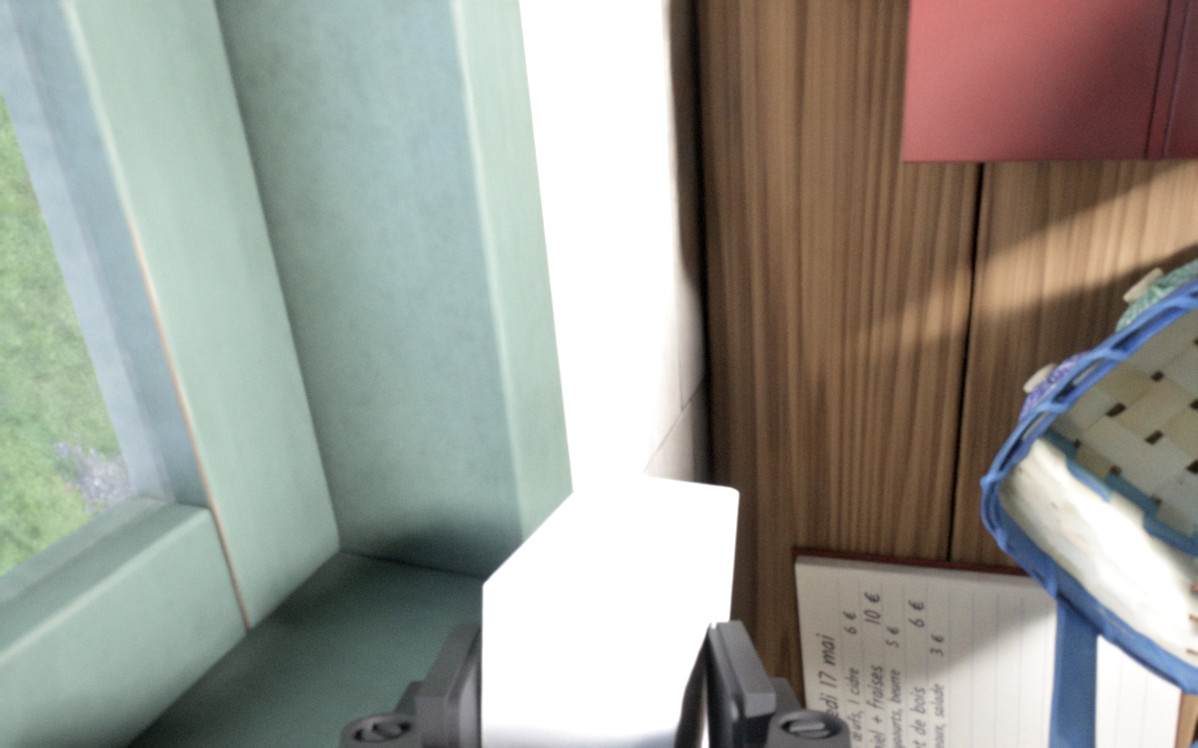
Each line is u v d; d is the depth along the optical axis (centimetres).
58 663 22.2
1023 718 53.6
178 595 25.5
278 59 25.7
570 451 35.4
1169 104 29.3
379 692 26.0
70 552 24.8
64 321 216.0
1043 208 43.3
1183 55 28.6
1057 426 46.8
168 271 24.4
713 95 47.2
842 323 49.4
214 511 26.8
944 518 51.8
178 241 24.6
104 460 232.3
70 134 22.7
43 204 24.1
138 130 23.2
